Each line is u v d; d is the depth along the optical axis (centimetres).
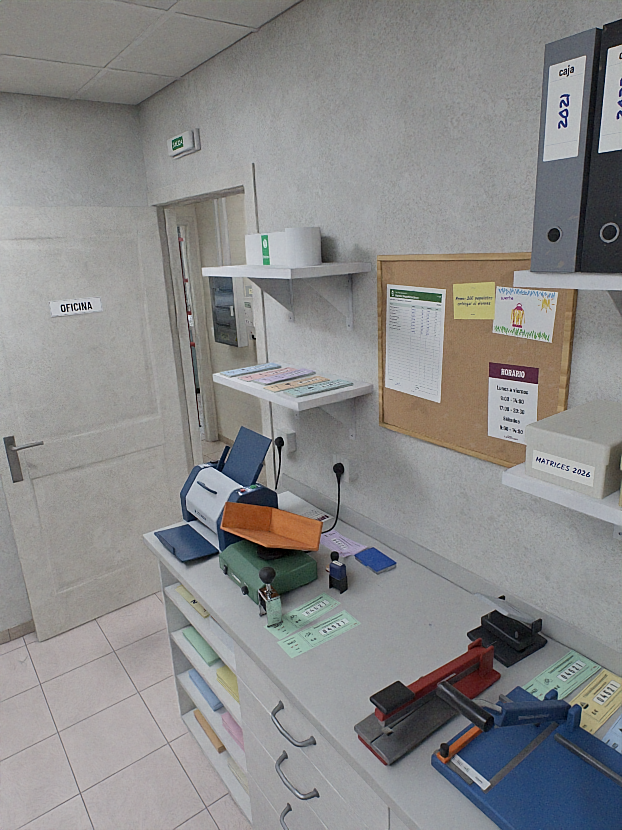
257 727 149.5
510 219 122.1
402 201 145.7
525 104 114.0
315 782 127.3
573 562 127.5
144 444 291.4
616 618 121.8
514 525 138.7
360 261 163.4
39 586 272.2
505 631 130.9
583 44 76.1
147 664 260.6
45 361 253.5
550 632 135.1
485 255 127.2
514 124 116.8
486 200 125.9
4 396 245.8
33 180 246.1
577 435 92.7
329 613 148.2
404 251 148.8
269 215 195.9
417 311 148.2
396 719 107.9
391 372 161.2
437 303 142.1
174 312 291.8
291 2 160.0
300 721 126.9
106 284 263.3
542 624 136.5
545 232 86.1
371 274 160.8
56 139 248.0
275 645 137.4
